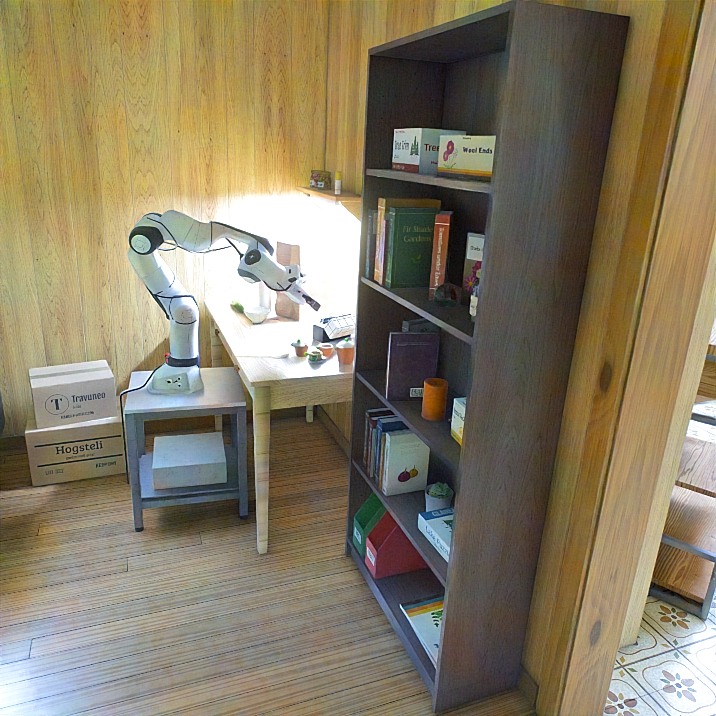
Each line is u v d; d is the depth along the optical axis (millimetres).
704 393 1997
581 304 1450
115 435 2823
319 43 2978
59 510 2589
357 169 2758
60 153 2734
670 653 1989
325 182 2880
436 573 1670
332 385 2257
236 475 2638
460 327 1483
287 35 2915
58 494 2703
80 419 2780
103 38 2654
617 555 1534
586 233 1388
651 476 1483
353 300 2935
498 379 1432
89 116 2728
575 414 1520
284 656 1905
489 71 1696
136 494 2415
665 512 1856
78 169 2779
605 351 1387
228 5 2785
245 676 1827
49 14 2559
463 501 1515
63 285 2912
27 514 2551
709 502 2404
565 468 1571
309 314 2880
